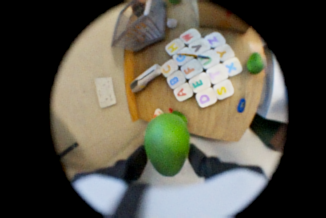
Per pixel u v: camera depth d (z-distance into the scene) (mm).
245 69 109
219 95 192
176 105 304
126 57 240
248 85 126
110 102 237
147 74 241
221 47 115
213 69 164
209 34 109
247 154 228
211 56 145
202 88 210
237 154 268
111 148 273
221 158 286
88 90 136
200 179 203
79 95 102
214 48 134
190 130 325
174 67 227
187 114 298
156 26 100
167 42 189
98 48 95
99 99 182
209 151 357
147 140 63
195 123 298
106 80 189
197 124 295
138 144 420
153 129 65
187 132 71
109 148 260
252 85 114
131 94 362
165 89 295
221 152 327
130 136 424
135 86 286
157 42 201
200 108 261
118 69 242
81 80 94
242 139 379
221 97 190
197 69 189
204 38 128
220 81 170
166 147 54
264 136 226
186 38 144
